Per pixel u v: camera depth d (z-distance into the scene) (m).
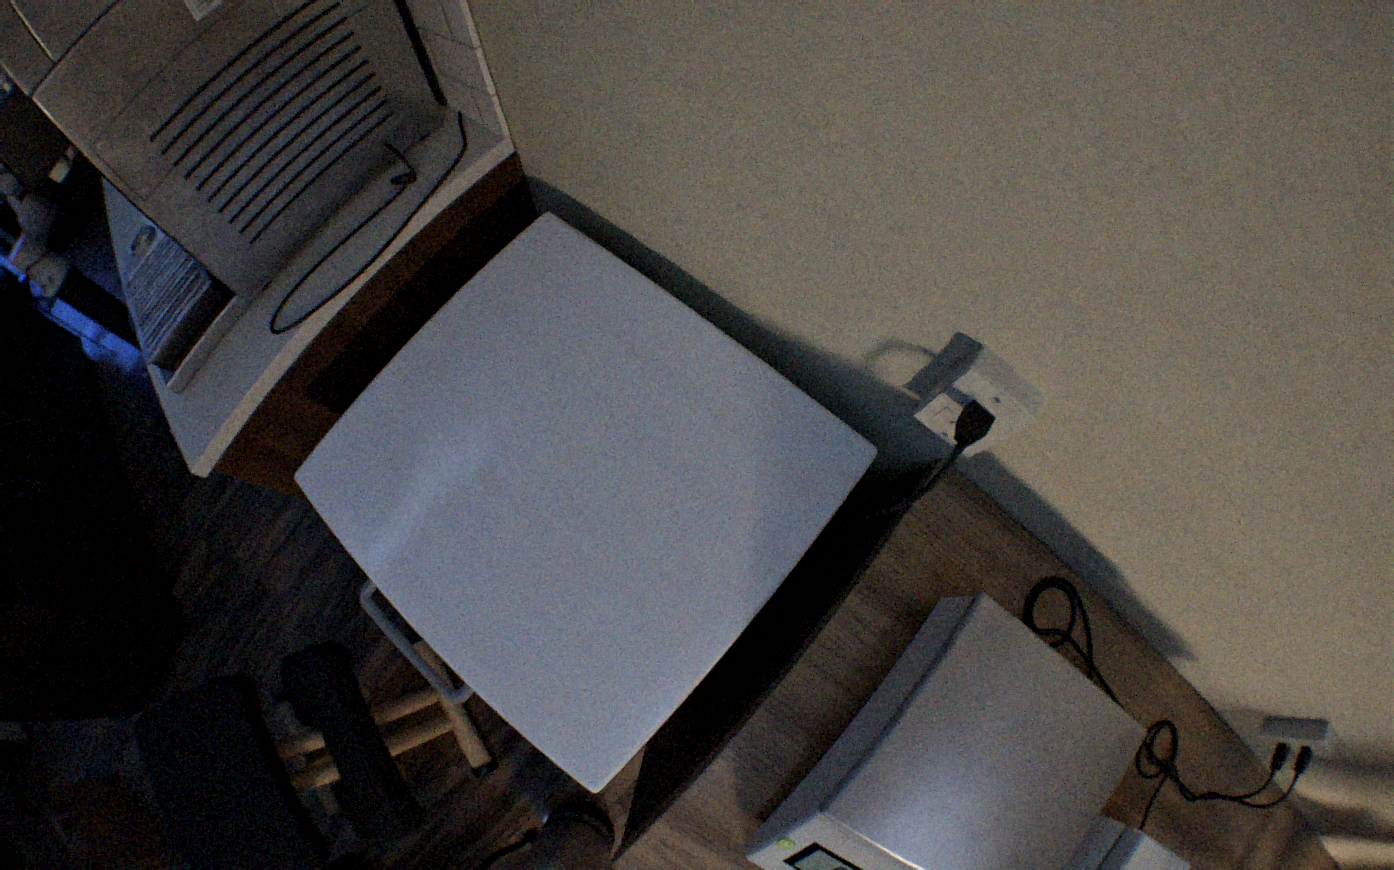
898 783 0.349
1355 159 0.076
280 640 1.219
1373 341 0.111
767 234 0.459
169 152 0.304
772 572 0.507
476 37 0.451
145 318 0.458
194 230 0.386
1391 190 0.065
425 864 1.048
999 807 0.338
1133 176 0.189
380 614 0.499
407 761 1.145
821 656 0.483
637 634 0.487
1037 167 0.230
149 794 0.964
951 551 0.514
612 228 0.655
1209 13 0.096
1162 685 0.459
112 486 1.204
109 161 0.245
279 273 0.548
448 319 0.582
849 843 0.356
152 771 0.532
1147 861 0.288
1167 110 0.148
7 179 0.459
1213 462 0.261
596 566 0.506
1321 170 0.097
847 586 0.528
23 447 0.779
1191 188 0.166
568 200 0.670
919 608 0.497
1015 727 0.360
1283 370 0.176
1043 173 0.230
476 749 1.120
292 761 1.107
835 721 0.464
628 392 0.558
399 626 1.258
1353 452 0.149
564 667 0.476
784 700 0.470
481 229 0.691
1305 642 0.247
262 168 0.419
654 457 0.539
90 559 0.892
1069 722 0.359
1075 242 0.247
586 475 0.532
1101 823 0.363
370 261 0.548
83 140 0.205
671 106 0.393
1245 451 0.231
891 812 0.342
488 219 0.689
